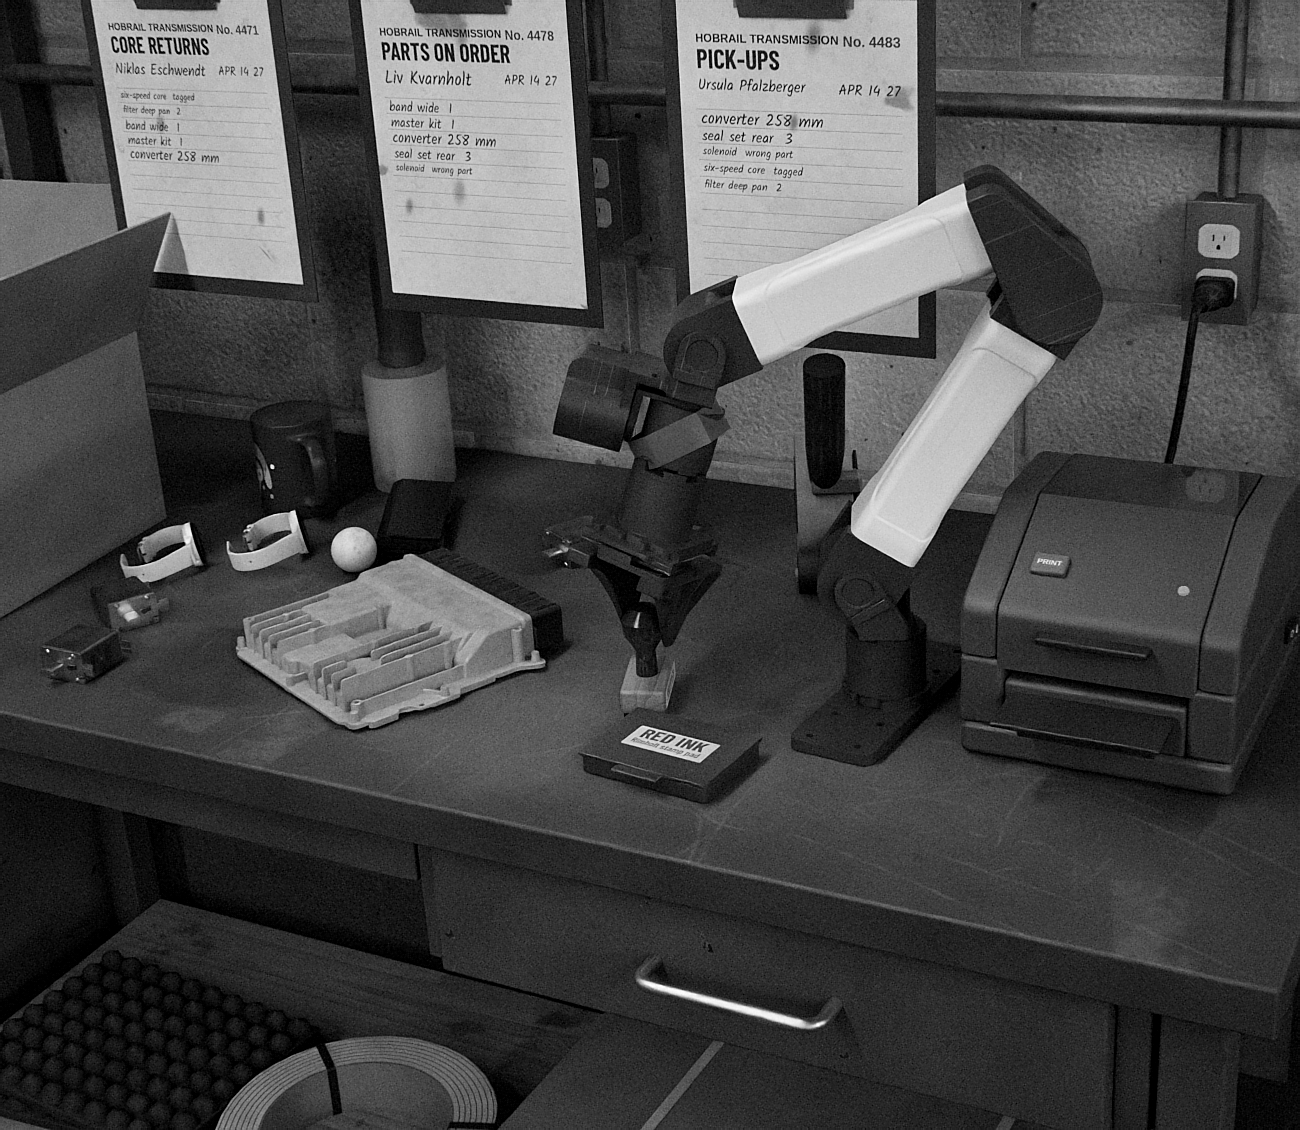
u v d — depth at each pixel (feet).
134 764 5.349
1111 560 4.777
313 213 7.230
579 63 5.443
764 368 6.626
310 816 5.115
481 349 7.120
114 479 6.518
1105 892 4.386
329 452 6.690
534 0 5.432
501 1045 7.651
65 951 8.760
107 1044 7.507
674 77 5.330
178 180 6.230
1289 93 5.548
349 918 8.552
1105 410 6.138
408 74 5.703
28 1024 7.723
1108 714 4.701
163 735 5.333
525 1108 6.840
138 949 8.399
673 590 5.043
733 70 5.244
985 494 6.443
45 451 6.201
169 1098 7.235
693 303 4.884
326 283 7.325
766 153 5.290
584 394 4.921
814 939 4.581
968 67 5.942
